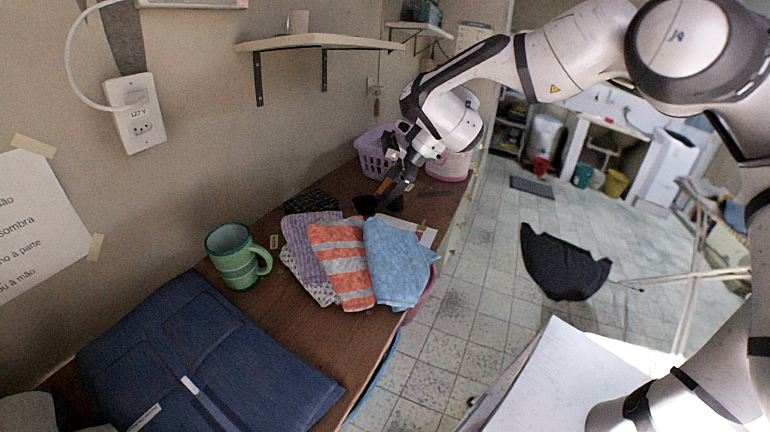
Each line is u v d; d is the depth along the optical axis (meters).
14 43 0.133
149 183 0.356
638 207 2.436
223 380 0.268
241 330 0.344
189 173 0.431
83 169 0.245
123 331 0.283
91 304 0.279
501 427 0.318
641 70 0.152
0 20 0.115
